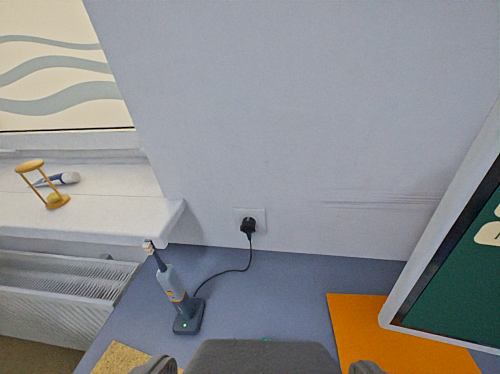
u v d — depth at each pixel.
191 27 0.329
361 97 0.348
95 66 0.616
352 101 0.353
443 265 0.158
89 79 0.642
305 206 0.500
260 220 0.538
